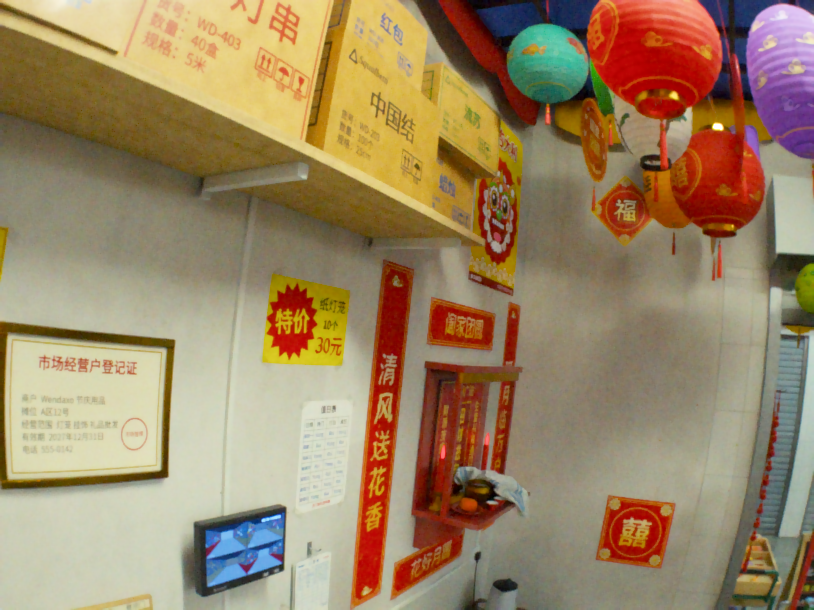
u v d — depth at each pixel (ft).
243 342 3.699
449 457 5.784
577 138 8.497
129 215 2.808
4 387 2.085
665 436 7.325
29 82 1.650
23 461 2.179
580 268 8.291
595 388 7.969
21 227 2.183
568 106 8.363
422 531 5.978
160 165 2.963
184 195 3.155
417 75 3.820
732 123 6.966
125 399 2.817
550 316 8.459
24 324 2.199
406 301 5.584
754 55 2.617
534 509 8.196
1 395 2.066
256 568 3.468
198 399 3.353
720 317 7.099
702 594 6.576
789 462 16.491
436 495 6.033
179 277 3.179
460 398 5.825
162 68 1.929
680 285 7.464
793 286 6.402
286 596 4.113
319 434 4.474
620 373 7.800
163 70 1.936
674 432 7.263
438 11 5.827
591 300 8.153
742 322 6.913
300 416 4.265
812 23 2.244
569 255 8.402
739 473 6.644
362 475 5.057
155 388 3.014
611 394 7.832
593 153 6.288
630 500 7.446
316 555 4.366
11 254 2.144
